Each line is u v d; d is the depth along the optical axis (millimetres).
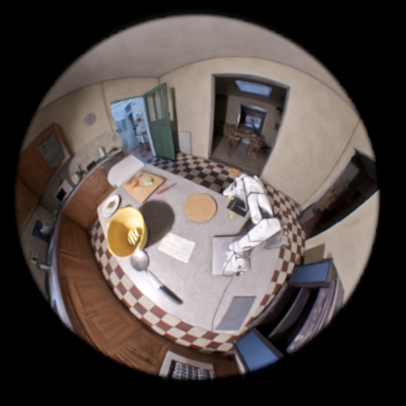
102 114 515
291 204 1332
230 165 2152
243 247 208
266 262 262
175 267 287
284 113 528
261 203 189
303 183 997
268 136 3034
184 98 1213
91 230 927
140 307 352
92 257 546
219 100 2915
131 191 530
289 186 1332
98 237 888
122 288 477
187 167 2070
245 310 118
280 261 698
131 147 3731
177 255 320
